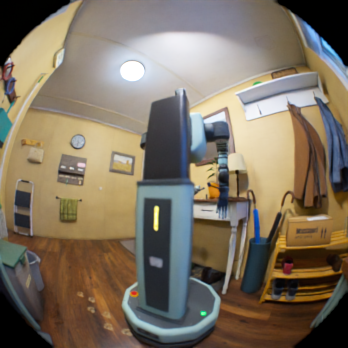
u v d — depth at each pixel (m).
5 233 0.221
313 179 0.483
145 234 0.404
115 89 1.324
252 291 0.596
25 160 1.026
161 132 0.469
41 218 1.175
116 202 2.147
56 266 0.669
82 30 0.312
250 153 1.033
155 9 0.308
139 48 0.761
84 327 0.200
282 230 0.717
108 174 2.095
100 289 0.634
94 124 1.939
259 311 0.364
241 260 0.886
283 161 0.790
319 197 0.461
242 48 0.639
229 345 0.165
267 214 0.849
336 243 0.192
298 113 0.549
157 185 0.420
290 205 0.706
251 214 0.960
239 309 0.456
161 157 0.449
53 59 0.391
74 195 1.646
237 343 0.162
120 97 1.498
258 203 0.929
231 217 0.797
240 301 0.539
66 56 0.539
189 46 0.753
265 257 0.644
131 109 1.806
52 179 1.397
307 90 0.491
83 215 1.708
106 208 2.005
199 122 0.544
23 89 0.253
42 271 0.473
